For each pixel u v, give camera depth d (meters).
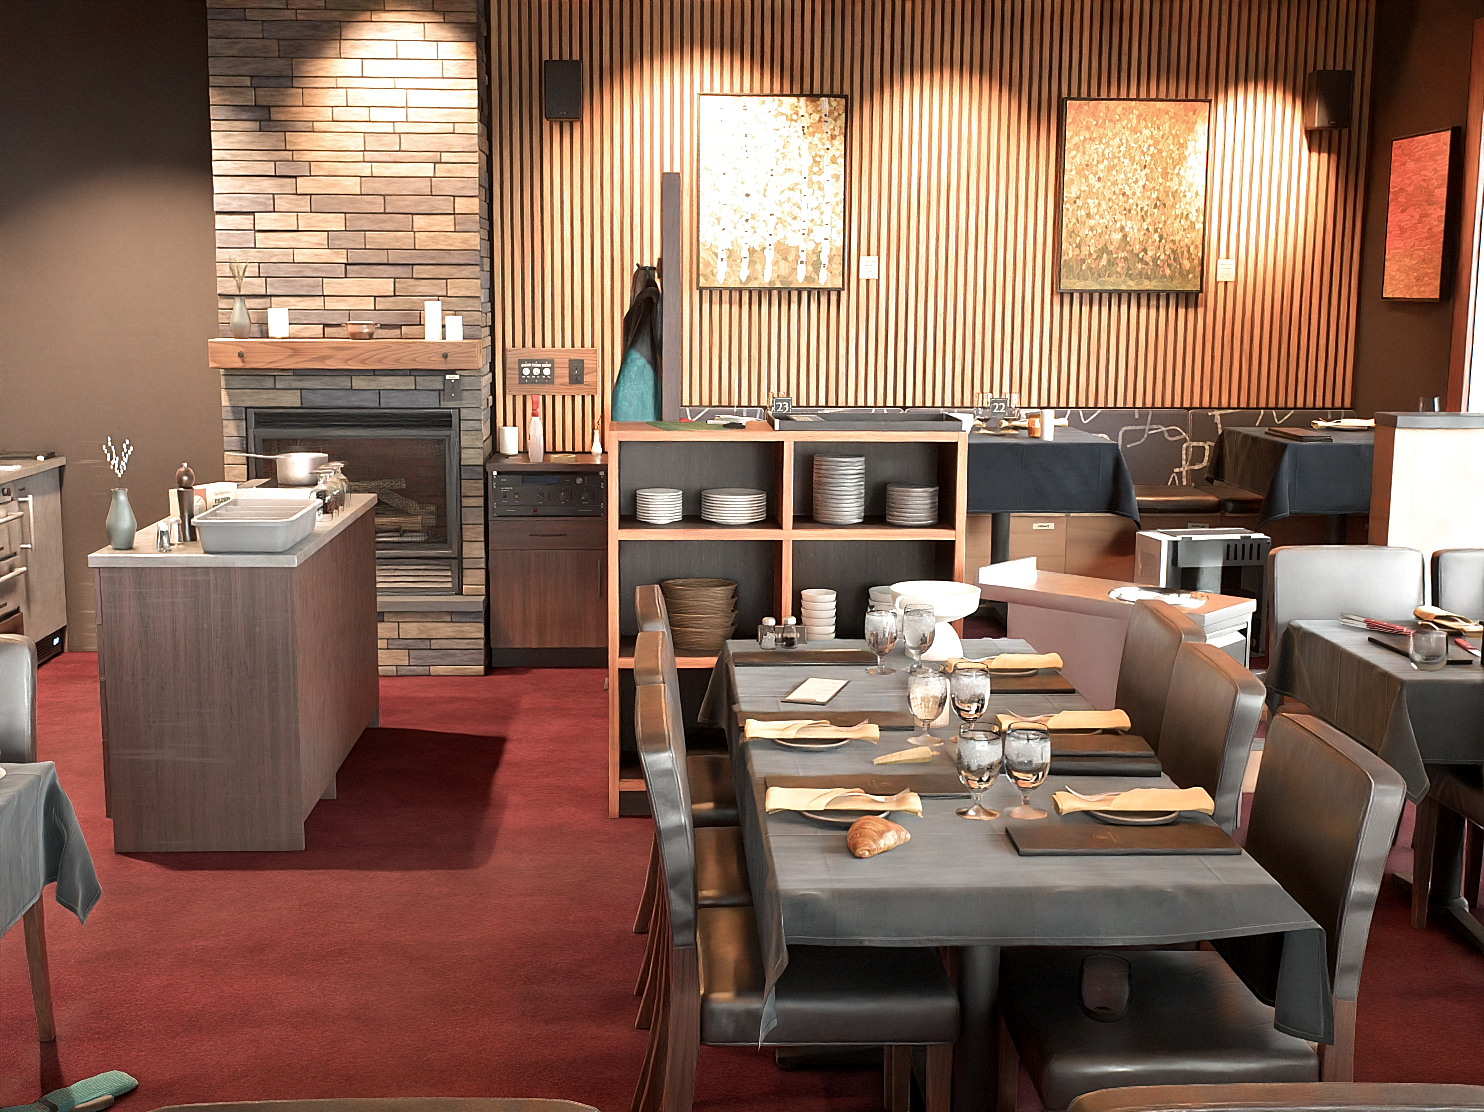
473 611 7.327
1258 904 2.690
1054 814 3.063
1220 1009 2.885
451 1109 1.575
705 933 3.222
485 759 6.107
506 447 7.653
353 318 7.226
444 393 7.294
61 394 7.654
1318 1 7.628
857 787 3.175
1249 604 4.892
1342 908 2.702
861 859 2.816
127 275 7.588
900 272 7.713
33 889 3.234
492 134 7.540
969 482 6.502
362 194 7.154
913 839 2.919
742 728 3.616
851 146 7.632
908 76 7.582
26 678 3.639
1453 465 5.631
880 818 2.868
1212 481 7.321
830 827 2.981
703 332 7.714
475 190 7.168
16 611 7.178
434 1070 3.694
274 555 4.967
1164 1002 2.920
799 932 2.657
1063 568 7.408
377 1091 3.597
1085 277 7.713
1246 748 3.302
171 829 5.088
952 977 3.812
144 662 5.007
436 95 7.107
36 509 7.404
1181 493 7.433
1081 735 3.446
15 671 3.634
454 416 7.319
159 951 4.339
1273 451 6.663
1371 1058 3.784
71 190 7.521
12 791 3.135
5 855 3.083
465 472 7.349
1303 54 7.647
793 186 7.591
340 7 7.037
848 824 2.961
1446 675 4.189
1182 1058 2.731
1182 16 7.599
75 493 7.725
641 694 3.179
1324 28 7.634
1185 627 3.840
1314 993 2.692
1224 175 7.714
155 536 5.313
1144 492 7.459
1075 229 7.678
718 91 7.555
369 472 7.317
